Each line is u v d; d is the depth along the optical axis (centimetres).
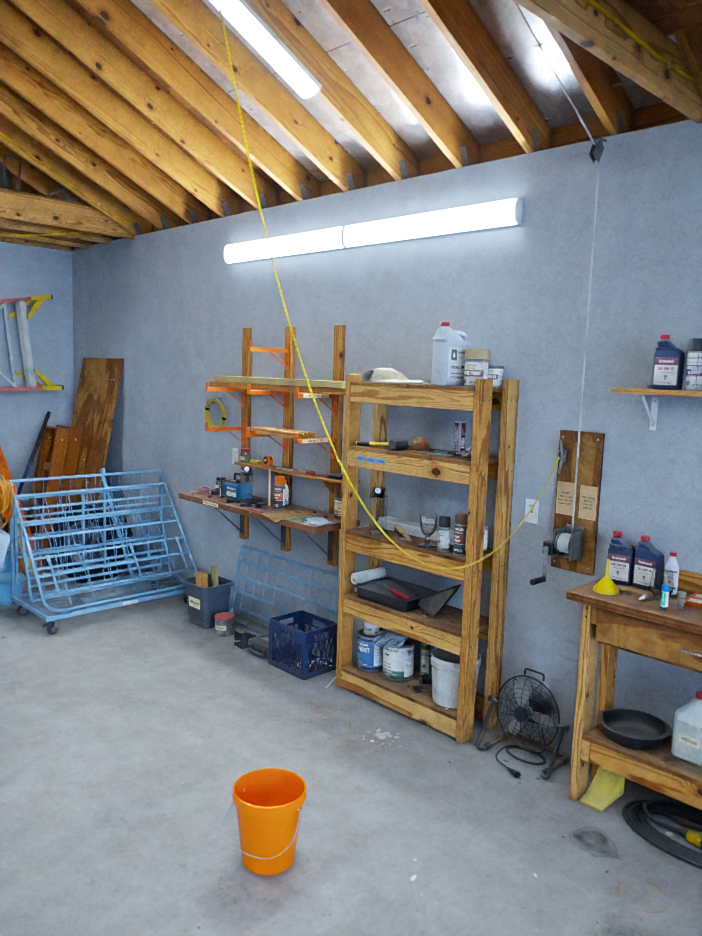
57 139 509.6
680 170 298.8
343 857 271.7
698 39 268.0
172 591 541.5
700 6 238.8
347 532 404.4
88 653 455.1
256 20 322.0
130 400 625.4
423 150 401.3
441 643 362.8
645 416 315.4
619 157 316.0
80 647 464.3
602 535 332.8
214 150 457.6
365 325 427.5
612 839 287.9
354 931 235.9
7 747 341.0
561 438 341.8
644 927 241.9
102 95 446.1
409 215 399.2
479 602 354.8
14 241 643.9
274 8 332.3
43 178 584.4
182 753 341.0
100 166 532.6
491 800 311.7
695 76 275.1
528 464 357.3
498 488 359.5
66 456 650.6
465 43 302.4
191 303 551.5
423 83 346.3
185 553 580.1
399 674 398.7
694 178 295.2
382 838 283.6
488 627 369.2
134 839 277.9
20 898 245.3
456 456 363.3
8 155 531.3
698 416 300.1
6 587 537.1
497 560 362.6
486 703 373.0
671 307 304.8
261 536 509.9
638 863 274.1
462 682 355.0
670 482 309.8
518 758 345.7
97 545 543.9
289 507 467.0
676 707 314.2
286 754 343.3
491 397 342.5
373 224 410.9
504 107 325.2
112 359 638.5
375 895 252.5
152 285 588.6
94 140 486.7
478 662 370.3
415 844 280.7
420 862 270.4
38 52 418.1
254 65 375.8
